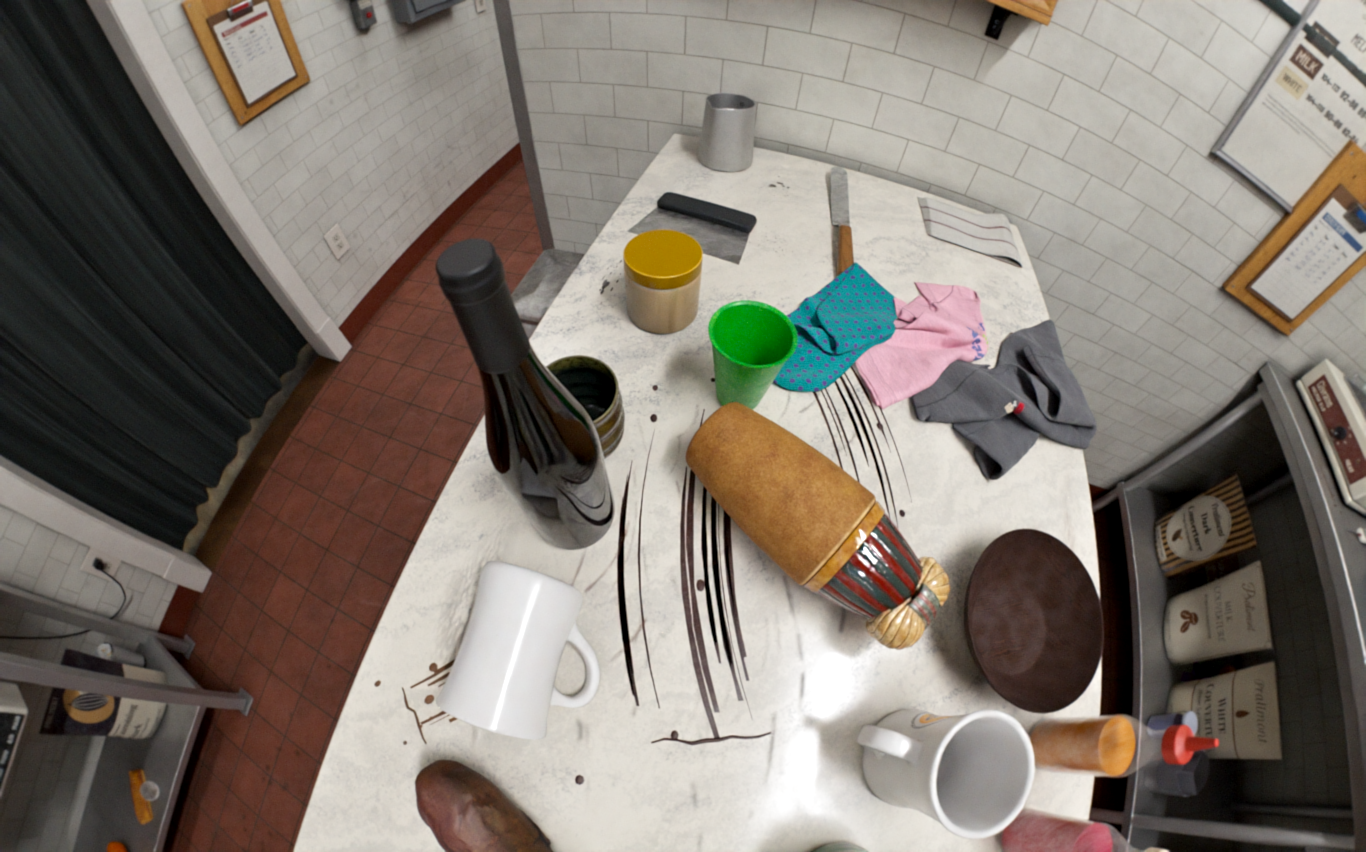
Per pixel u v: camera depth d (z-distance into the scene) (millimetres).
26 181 422
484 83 1912
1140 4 328
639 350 535
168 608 994
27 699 444
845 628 379
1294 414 542
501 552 409
